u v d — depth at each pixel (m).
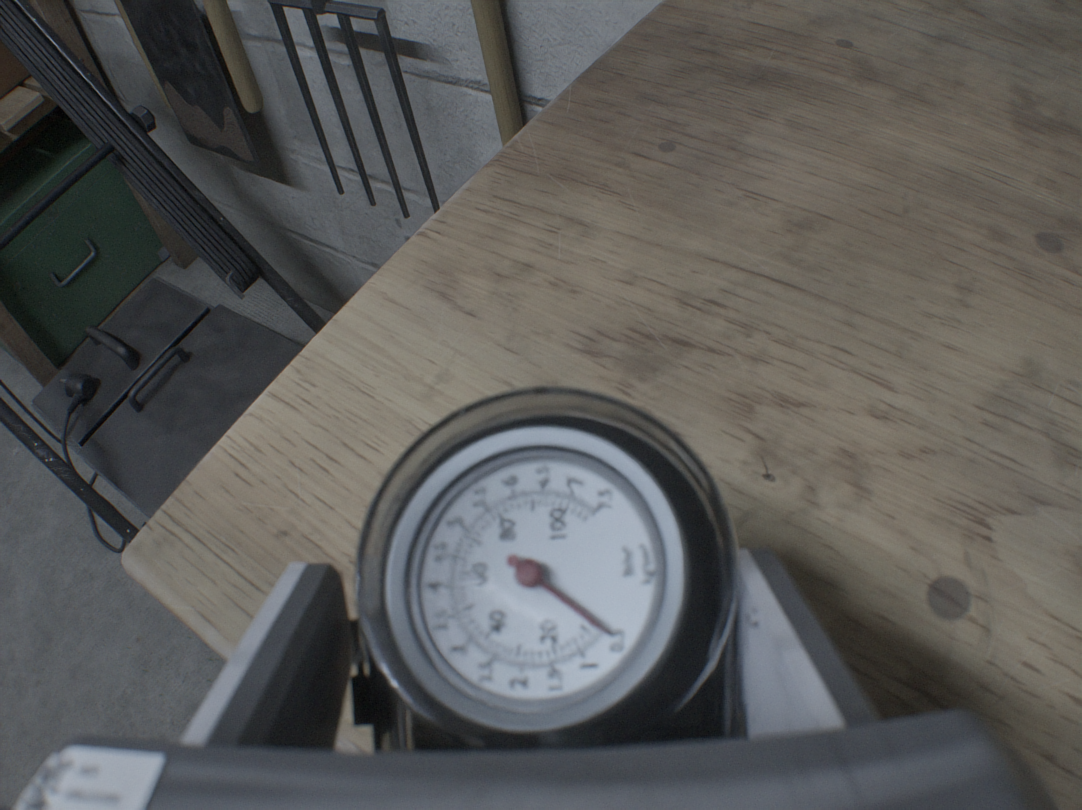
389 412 0.261
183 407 1.065
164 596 0.231
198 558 0.236
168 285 1.237
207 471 0.255
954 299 0.263
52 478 1.330
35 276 1.366
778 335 0.262
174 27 0.914
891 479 0.226
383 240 1.161
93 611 1.164
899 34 0.367
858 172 0.306
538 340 0.272
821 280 0.274
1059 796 0.166
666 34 0.380
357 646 0.131
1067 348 0.245
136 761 0.066
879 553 0.214
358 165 0.925
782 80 0.348
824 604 0.207
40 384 1.409
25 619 1.164
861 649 0.199
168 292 1.224
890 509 0.221
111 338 1.121
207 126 1.066
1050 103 0.326
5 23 0.849
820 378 0.250
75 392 1.082
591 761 0.069
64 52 0.913
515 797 0.065
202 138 1.103
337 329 0.285
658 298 0.277
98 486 1.307
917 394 0.242
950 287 0.266
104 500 0.920
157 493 0.983
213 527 0.242
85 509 1.282
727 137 0.326
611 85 0.357
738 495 0.230
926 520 0.217
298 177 1.161
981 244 0.277
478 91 0.810
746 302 0.272
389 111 0.919
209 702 0.093
